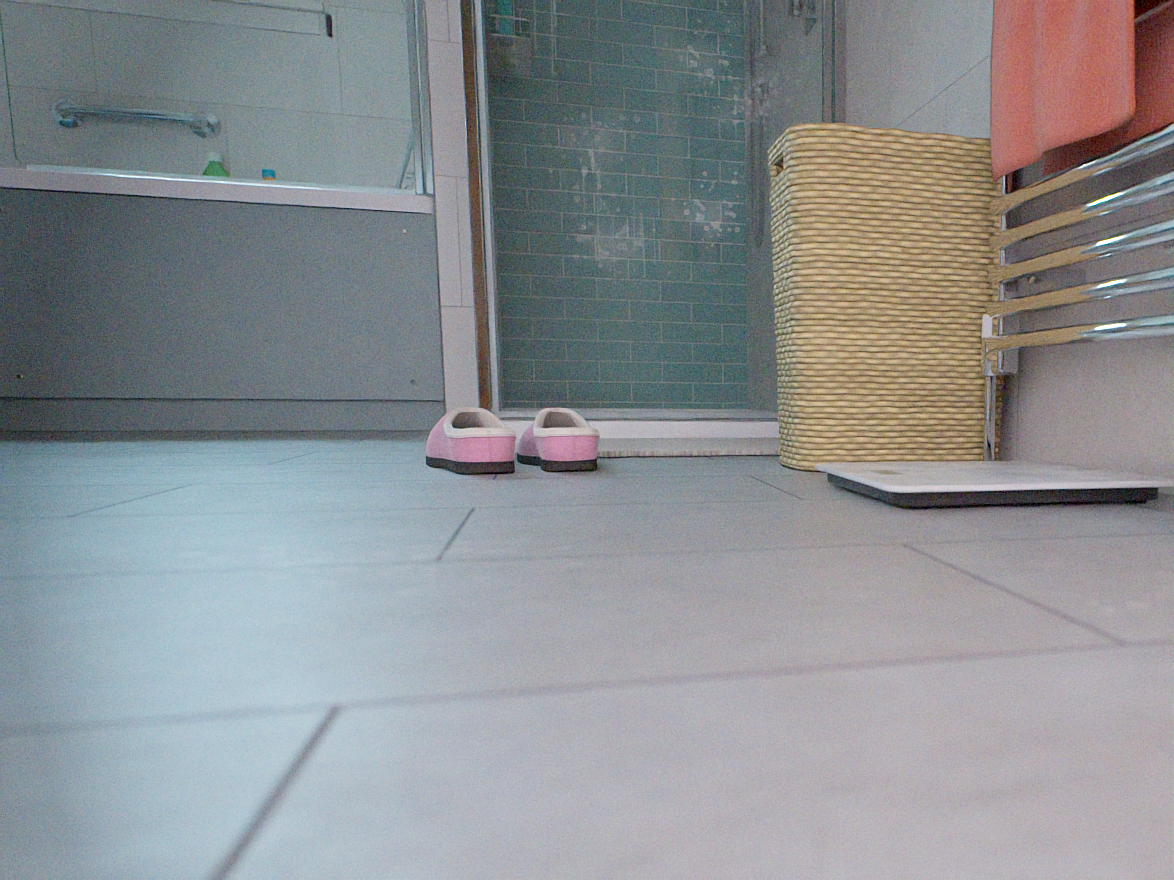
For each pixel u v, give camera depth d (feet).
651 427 7.057
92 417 7.470
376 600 1.650
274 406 7.831
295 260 7.667
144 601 1.623
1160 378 3.575
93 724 1.034
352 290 7.815
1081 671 1.273
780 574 1.925
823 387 4.303
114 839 0.773
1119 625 1.530
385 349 7.943
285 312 7.694
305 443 6.173
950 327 4.424
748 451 5.411
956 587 1.816
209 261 7.495
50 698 1.117
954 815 0.834
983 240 4.407
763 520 2.729
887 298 4.309
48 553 2.071
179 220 7.401
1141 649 1.387
